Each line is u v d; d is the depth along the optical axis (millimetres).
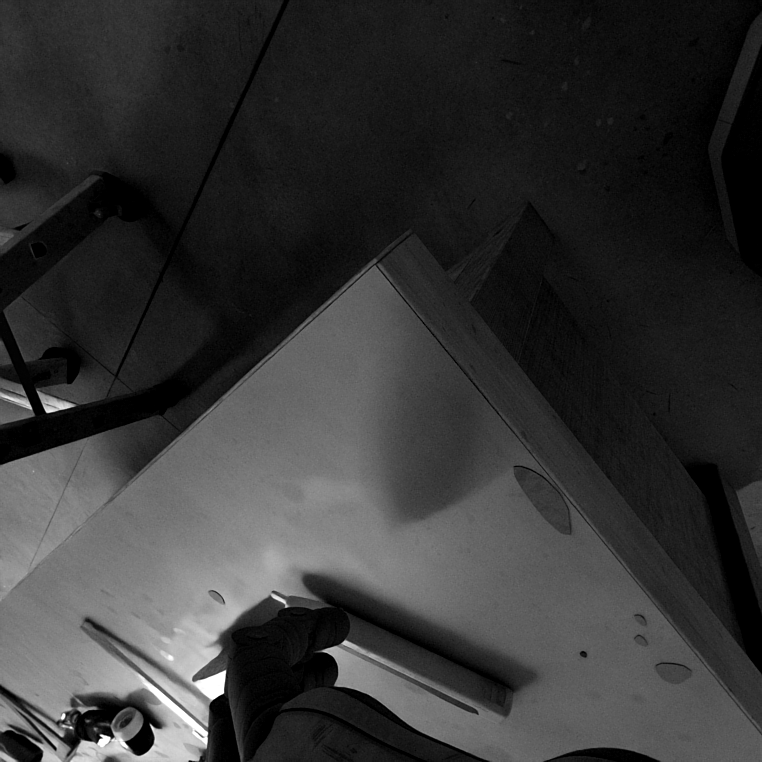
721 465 1081
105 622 448
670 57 753
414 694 316
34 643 572
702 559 806
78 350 1659
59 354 1661
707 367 980
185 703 495
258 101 1005
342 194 1049
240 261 1234
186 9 958
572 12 765
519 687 270
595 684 245
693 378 1001
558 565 209
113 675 530
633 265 926
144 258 1338
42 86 1161
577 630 228
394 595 264
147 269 1356
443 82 875
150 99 1085
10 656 649
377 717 121
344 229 1090
